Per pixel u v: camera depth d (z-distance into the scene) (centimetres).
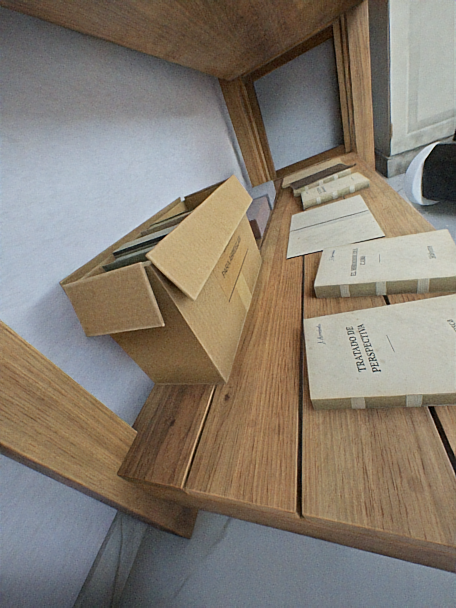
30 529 27.8
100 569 32.9
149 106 61.5
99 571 32.8
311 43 124.6
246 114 113.9
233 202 40.7
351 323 29.3
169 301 24.3
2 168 30.7
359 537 19.0
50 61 38.8
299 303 39.4
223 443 25.7
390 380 22.3
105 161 45.9
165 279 23.6
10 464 27.1
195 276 25.0
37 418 21.6
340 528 18.9
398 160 120.4
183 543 37.1
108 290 24.0
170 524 33.7
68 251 36.8
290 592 29.3
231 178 44.7
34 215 33.2
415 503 17.0
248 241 49.8
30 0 27.0
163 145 64.5
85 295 25.4
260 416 26.5
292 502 19.6
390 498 17.6
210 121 98.1
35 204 33.5
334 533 20.2
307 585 29.2
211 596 31.5
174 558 36.1
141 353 32.1
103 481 26.1
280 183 117.9
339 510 18.2
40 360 22.5
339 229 54.3
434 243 34.6
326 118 149.8
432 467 18.1
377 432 21.2
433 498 16.8
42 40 38.1
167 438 28.8
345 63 103.3
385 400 21.7
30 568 27.3
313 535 22.8
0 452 22.7
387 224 48.5
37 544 28.1
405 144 115.4
